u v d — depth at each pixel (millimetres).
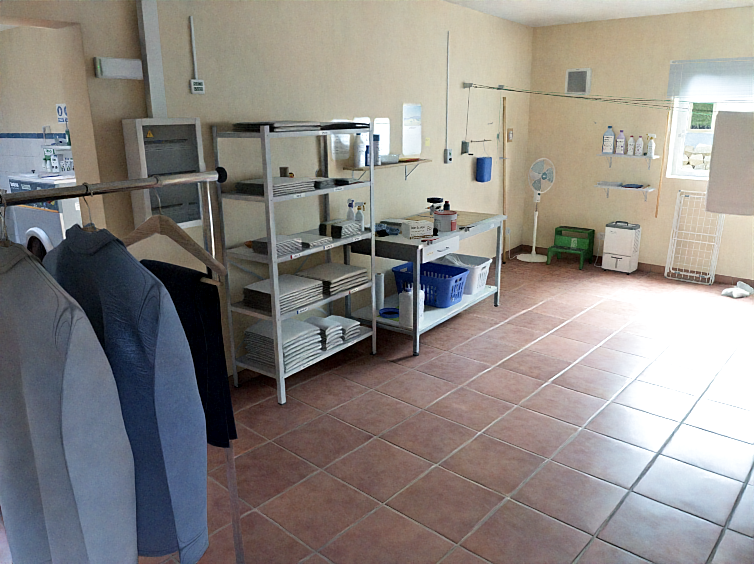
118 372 1213
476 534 2515
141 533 1320
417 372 4116
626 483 2843
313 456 3113
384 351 4487
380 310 4720
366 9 4431
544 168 7225
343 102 4385
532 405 3628
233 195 3480
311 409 3614
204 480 1241
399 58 4868
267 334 3713
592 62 6557
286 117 3939
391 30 4722
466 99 5891
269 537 2510
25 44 6161
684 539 2453
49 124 6231
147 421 1220
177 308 1349
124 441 1073
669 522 2559
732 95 5680
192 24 3233
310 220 4293
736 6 5491
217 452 3156
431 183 5590
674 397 3695
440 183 5727
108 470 1048
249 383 3973
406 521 2603
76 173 3083
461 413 3544
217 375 1426
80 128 2957
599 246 6968
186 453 1182
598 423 3403
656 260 6556
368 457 3100
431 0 5118
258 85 3700
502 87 6401
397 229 4562
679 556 2357
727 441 3184
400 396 3768
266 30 3681
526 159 7360
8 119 6789
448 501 2736
